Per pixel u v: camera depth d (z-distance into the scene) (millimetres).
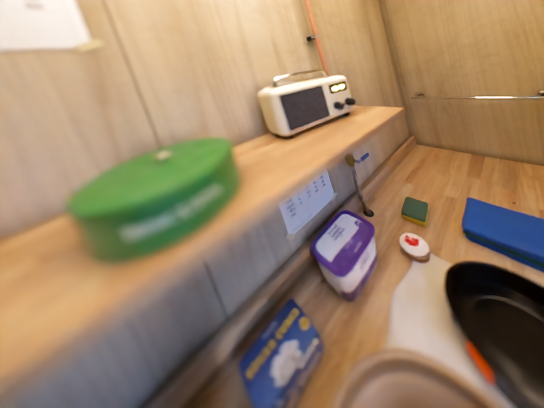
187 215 179
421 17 877
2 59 242
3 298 150
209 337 354
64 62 275
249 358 328
